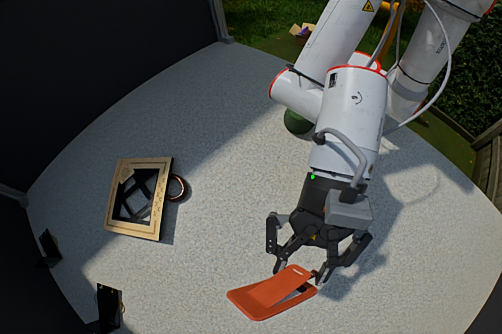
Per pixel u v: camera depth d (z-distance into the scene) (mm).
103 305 394
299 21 2493
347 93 202
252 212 522
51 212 552
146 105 724
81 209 553
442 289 346
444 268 378
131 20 524
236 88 718
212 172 579
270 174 564
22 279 295
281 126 630
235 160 591
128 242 501
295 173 560
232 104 684
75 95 581
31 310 227
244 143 613
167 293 433
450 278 356
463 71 1086
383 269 418
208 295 429
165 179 534
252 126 637
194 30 751
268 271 451
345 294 402
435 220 452
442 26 172
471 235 402
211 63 803
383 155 561
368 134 198
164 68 811
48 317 260
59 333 236
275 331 371
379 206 497
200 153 609
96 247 494
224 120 656
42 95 466
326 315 380
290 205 523
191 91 731
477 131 1331
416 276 389
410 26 2557
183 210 536
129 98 756
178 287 441
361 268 429
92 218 537
